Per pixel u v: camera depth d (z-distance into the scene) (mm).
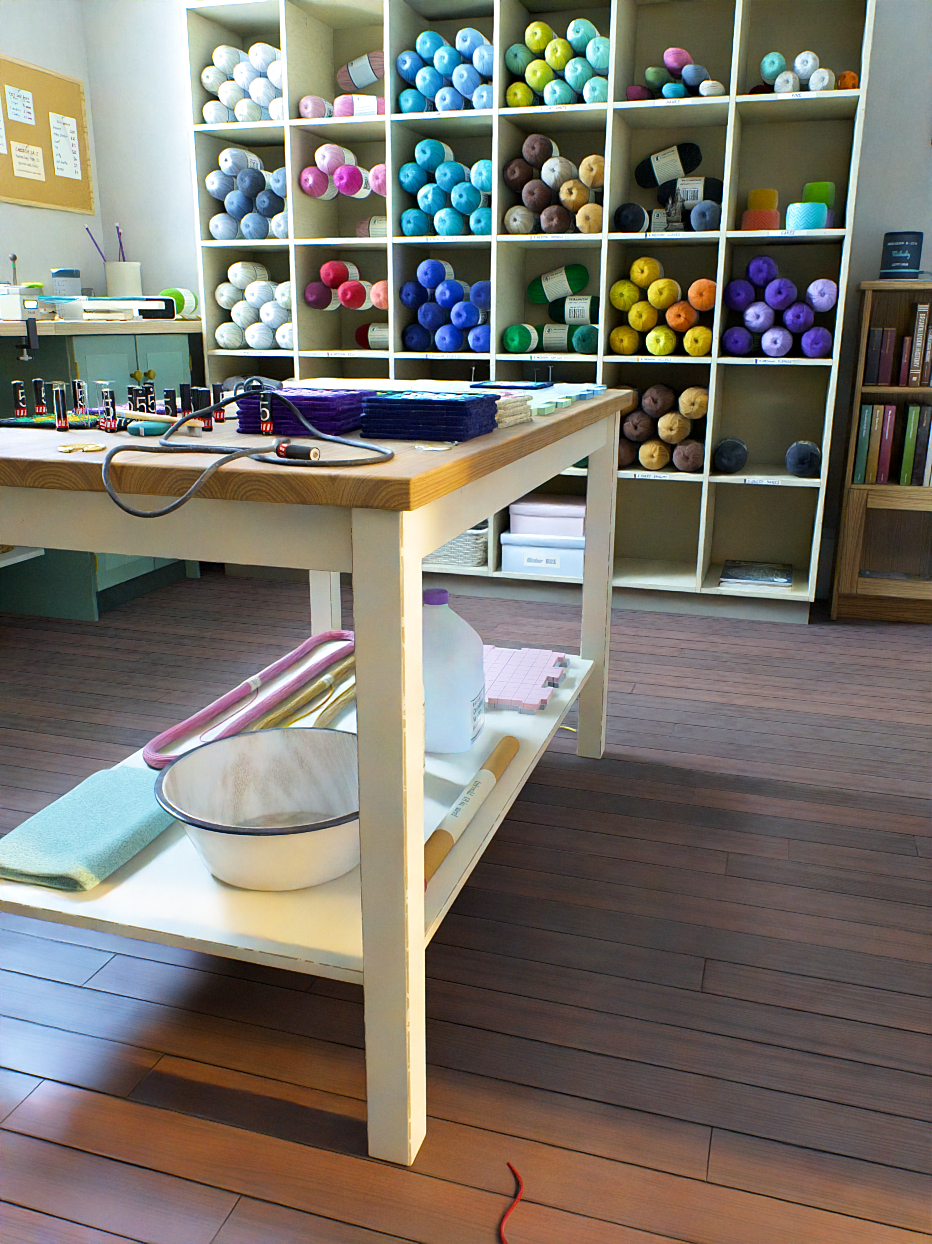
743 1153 1153
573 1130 1184
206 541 1011
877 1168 1134
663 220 3190
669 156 3138
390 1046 1092
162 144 3737
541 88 3013
